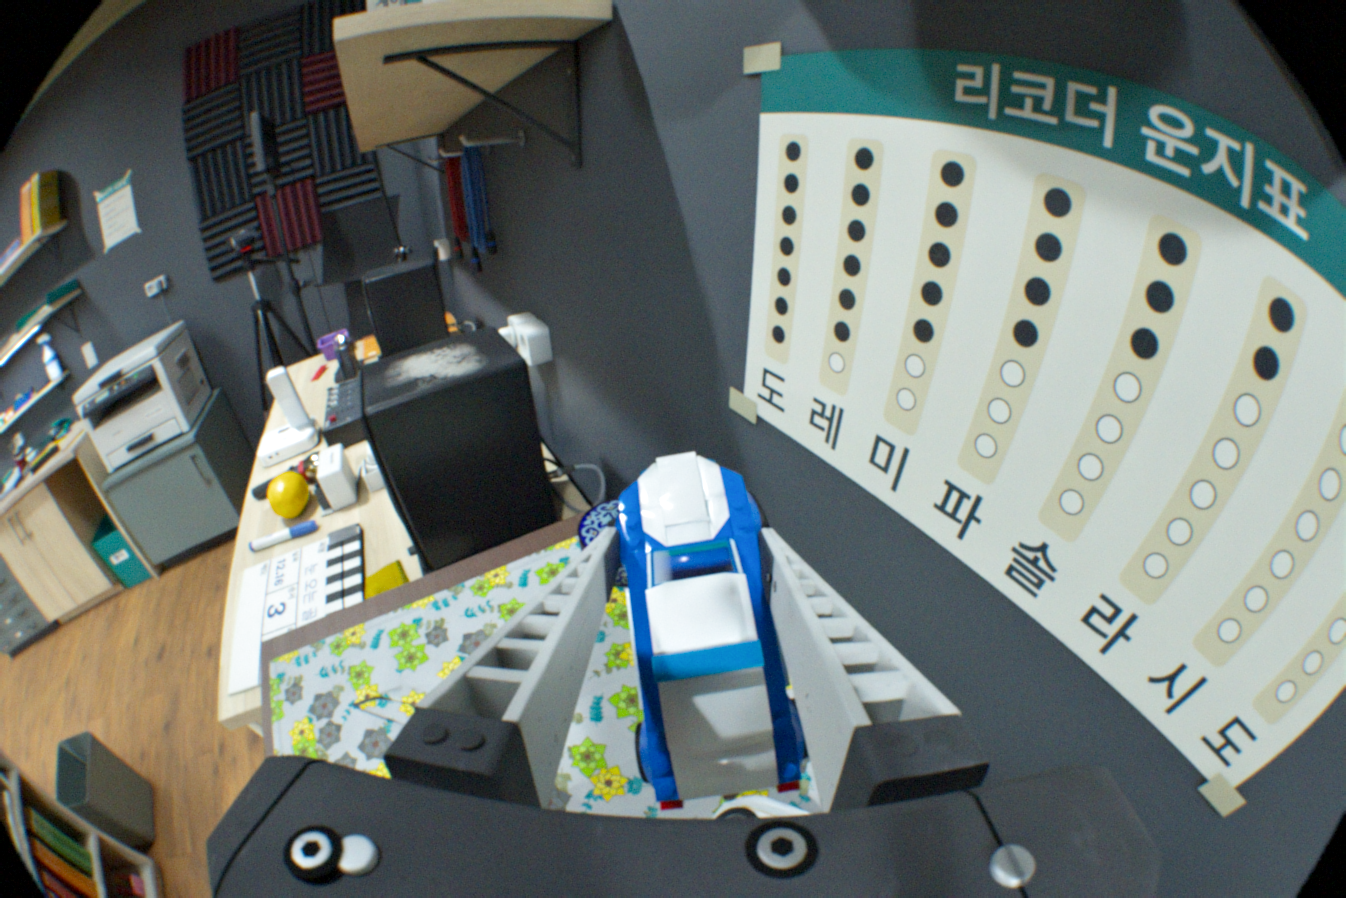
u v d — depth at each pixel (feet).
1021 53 0.343
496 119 2.049
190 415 4.355
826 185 0.731
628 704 1.097
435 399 1.454
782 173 0.800
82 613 3.664
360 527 2.105
